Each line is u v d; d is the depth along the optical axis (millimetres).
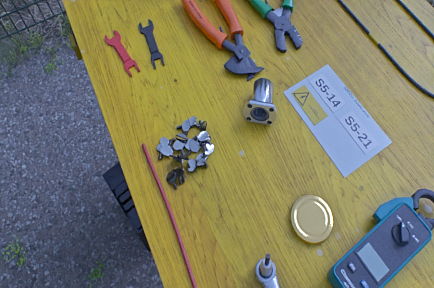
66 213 1464
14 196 1502
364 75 695
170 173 599
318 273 534
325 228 554
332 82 688
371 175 602
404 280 527
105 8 791
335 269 503
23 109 1697
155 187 601
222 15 774
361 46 727
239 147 631
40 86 1755
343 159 615
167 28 761
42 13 1962
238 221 572
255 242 556
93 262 1375
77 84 1755
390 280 527
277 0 791
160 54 725
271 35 746
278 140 635
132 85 696
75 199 1490
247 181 602
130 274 1352
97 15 782
